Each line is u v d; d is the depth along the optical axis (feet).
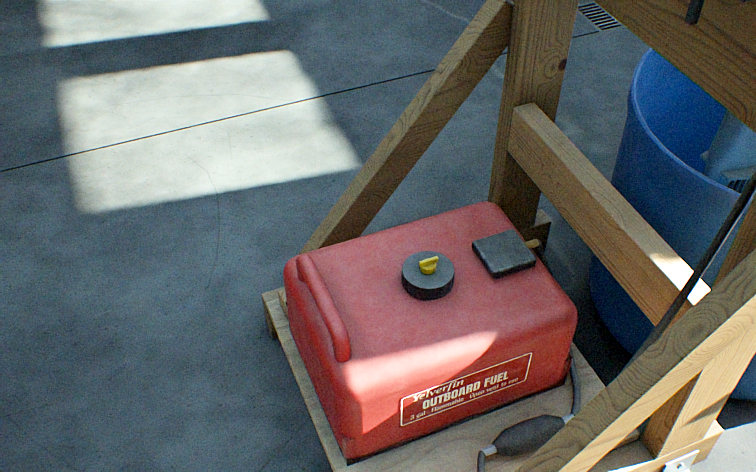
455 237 3.746
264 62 6.531
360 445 3.447
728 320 2.577
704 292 3.091
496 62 6.552
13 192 5.372
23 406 4.173
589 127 5.928
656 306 3.276
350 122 5.955
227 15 7.071
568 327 3.463
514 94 3.912
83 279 4.813
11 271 4.857
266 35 6.833
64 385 4.268
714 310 2.602
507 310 3.429
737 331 2.672
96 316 4.609
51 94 6.190
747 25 2.763
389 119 5.984
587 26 6.972
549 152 3.746
